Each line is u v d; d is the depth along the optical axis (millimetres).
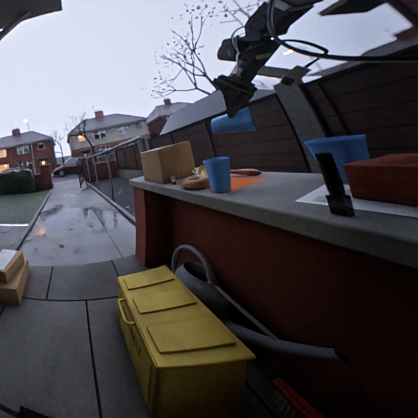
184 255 351
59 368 170
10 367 183
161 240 508
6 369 177
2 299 498
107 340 218
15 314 415
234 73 142
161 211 549
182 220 410
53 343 254
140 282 281
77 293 498
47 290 570
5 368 180
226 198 148
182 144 421
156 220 550
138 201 674
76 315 361
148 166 576
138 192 676
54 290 560
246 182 148
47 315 392
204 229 278
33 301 496
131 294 254
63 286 579
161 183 456
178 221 437
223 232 202
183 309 138
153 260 494
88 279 584
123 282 318
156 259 489
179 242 402
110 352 179
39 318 381
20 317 396
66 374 151
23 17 1054
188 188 280
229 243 175
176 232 438
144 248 543
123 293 272
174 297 174
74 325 313
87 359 179
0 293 509
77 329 292
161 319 144
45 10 1035
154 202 577
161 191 426
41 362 194
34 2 942
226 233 191
